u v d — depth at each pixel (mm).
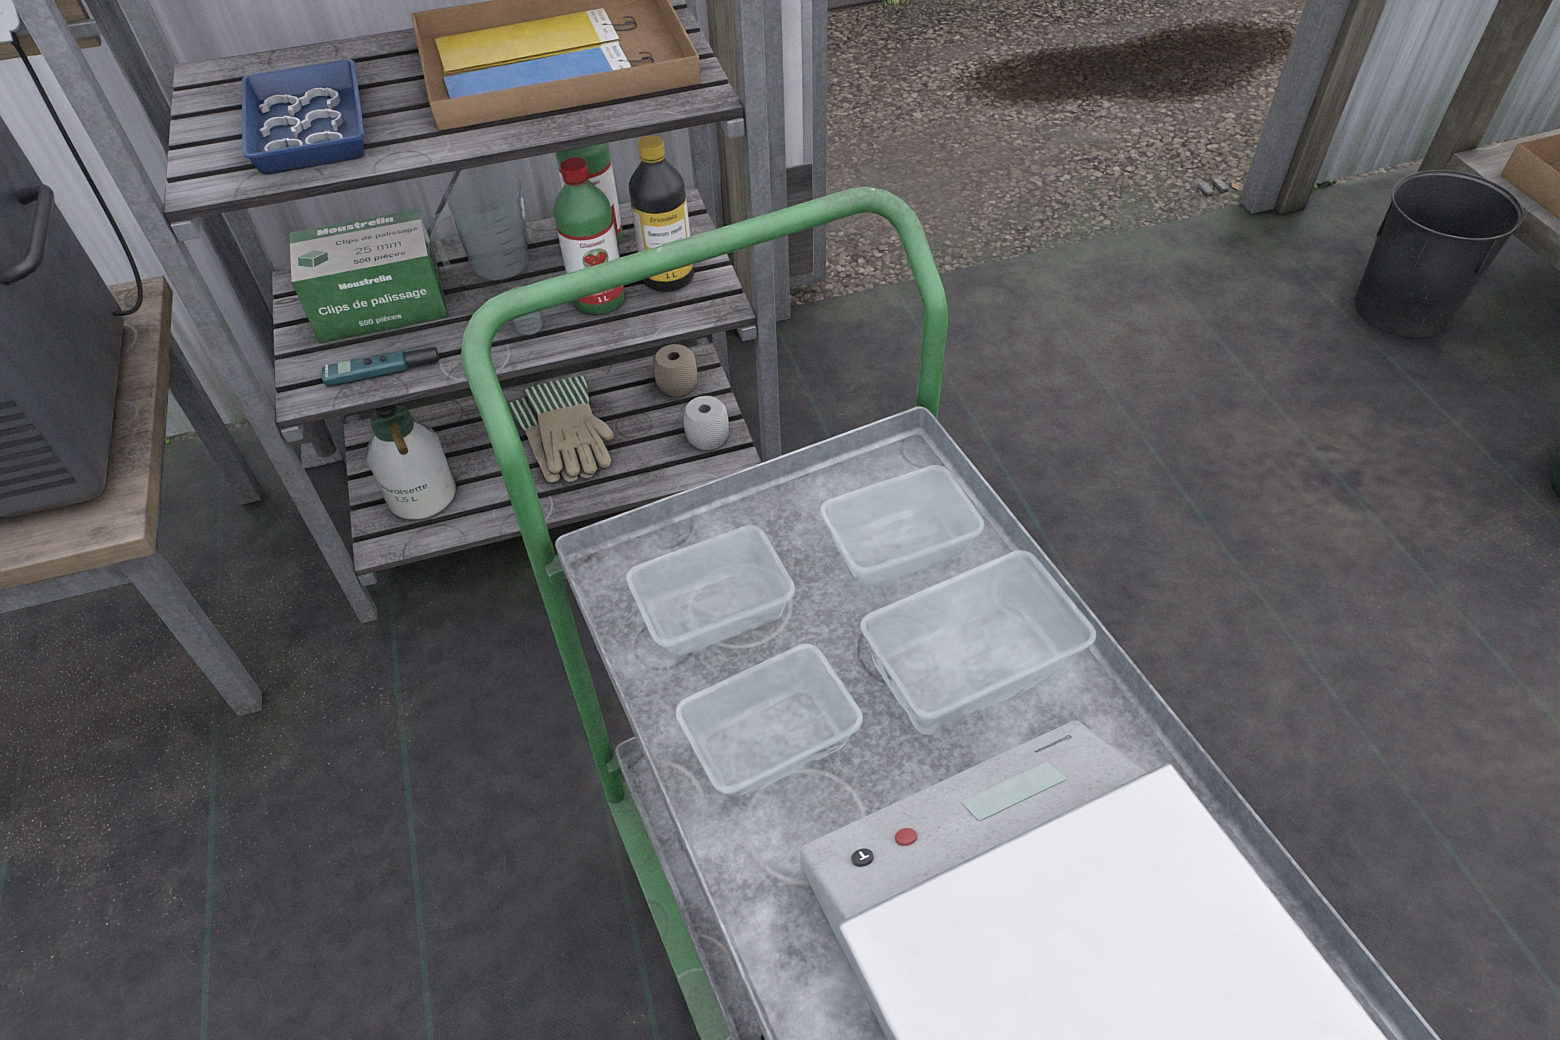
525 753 1844
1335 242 2661
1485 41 2355
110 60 1784
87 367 1581
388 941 1652
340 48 1635
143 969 1639
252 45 1827
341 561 1893
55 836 1778
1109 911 821
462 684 1935
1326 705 1860
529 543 1158
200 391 2020
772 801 1000
